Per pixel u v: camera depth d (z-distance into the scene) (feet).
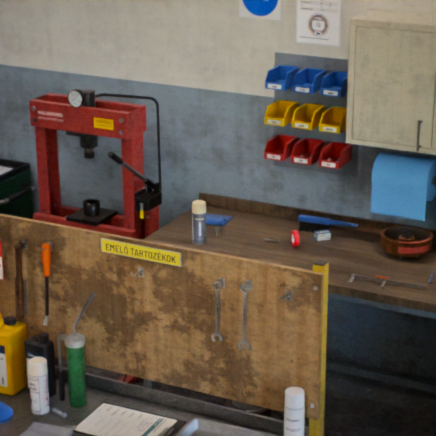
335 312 20.599
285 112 19.786
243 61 19.905
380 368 20.541
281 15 19.342
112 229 20.600
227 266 13.516
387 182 18.615
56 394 15.072
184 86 20.563
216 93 20.323
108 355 14.708
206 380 14.148
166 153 21.150
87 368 21.988
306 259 18.714
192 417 14.511
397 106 18.044
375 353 20.494
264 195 20.516
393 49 17.796
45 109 20.485
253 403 13.942
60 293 14.747
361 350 20.600
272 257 18.802
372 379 20.680
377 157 18.749
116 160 19.307
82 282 14.536
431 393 20.245
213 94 20.355
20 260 14.662
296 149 19.533
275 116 19.752
